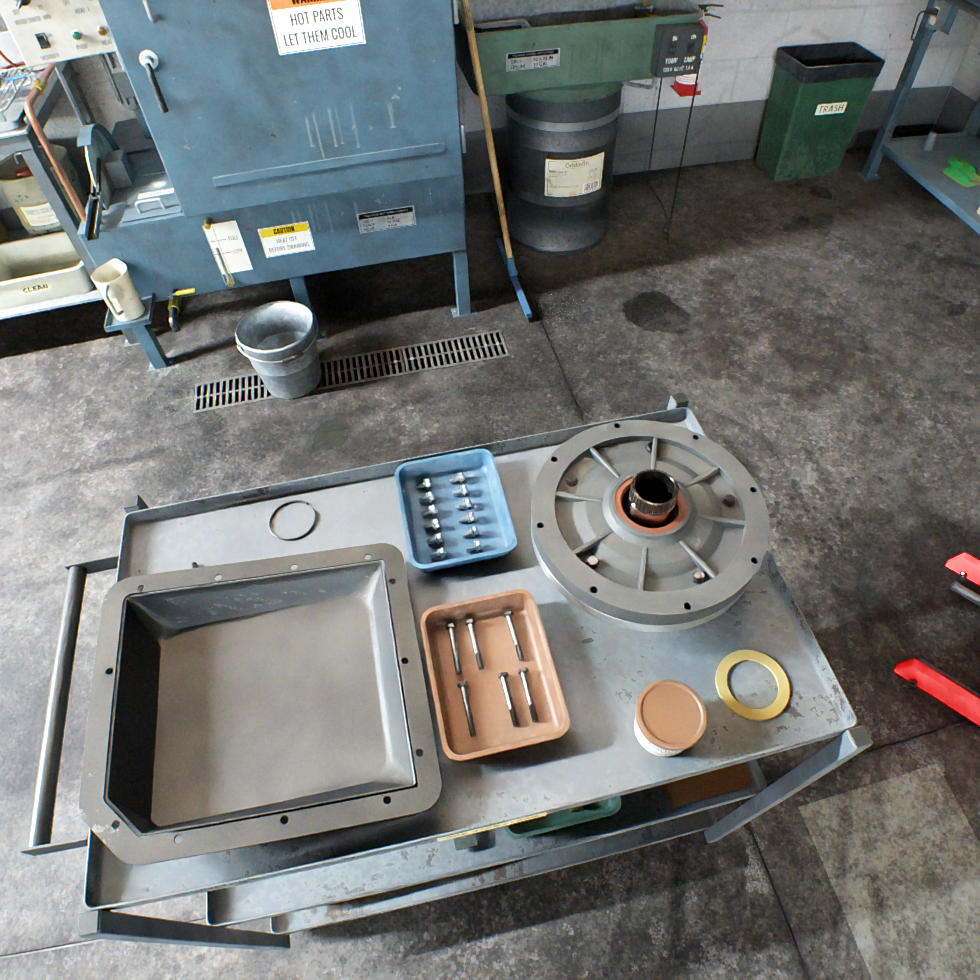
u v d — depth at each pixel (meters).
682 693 0.786
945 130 3.355
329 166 2.006
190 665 0.882
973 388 2.339
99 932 0.670
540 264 2.843
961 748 1.591
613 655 0.879
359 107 1.892
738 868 1.458
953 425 2.234
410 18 1.734
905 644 1.764
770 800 1.021
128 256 2.127
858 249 2.869
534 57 2.166
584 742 0.812
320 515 1.029
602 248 2.904
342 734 0.823
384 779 0.780
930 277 2.741
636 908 1.419
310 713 0.840
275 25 1.674
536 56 2.164
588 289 2.729
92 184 2.065
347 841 0.751
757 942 1.368
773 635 0.888
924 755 1.586
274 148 1.929
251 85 1.777
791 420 2.266
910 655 1.745
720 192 3.173
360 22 1.715
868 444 2.192
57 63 1.984
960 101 3.215
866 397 2.323
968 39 3.053
